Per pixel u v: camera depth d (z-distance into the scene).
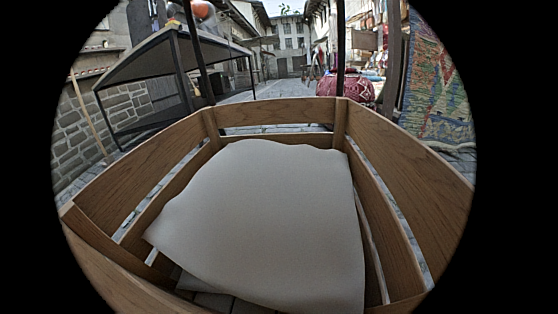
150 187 0.245
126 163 0.193
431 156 0.095
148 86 1.861
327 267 0.142
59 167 0.639
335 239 0.162
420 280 0.076
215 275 0.143
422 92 0.381
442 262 0.058
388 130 0.175
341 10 0.236
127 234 0.177
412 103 0.421
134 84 1.500
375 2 1.375
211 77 1.635
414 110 0.432
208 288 0.199
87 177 0.800
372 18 1.407
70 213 0.082
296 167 0.277
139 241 0.199
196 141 0.407
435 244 0.073
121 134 1.023
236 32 4.975
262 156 0.309
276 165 0.281
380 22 1.270
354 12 3.017
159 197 0.266
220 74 1.611
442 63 0.280
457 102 0.319
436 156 0.088
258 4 6.791
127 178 0.194
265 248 0.160
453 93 0.318
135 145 1.299
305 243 0.162
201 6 0.776
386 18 1.113
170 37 0.537
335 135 0.394
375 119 0.211
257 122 0.445
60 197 0.561
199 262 0.160
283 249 0.158
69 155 0.750
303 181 0.244
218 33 0.955
